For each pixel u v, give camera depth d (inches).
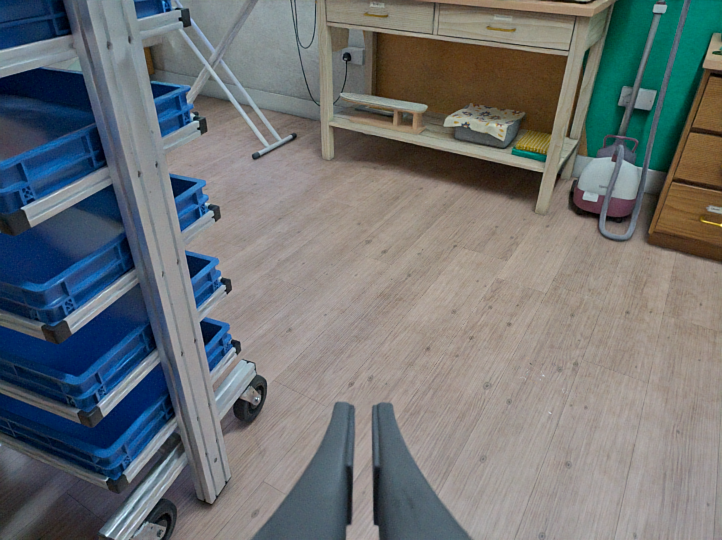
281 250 86.90
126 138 30.22
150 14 33.04
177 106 36.89
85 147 30.46
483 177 111.35
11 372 36.07
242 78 147.42
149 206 33.18
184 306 38.74
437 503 3.42
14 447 41.68
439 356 66.69
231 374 53.45
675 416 59.14
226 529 47.90
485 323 72.09
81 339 40.72
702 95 82.11
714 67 72.05
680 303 76.21
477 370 64.73
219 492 50.06
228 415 58.63
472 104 108.60
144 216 32.91
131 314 43.27
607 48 98.26
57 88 41.70
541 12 82.43
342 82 131.27
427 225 94.24
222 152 121.23
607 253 87.14
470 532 47.89
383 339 69.21
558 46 83.39
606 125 104.52
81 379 33.90
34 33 26.35
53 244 38.35
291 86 139.96
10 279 30.44
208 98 155.16
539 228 93.75
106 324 42.21
